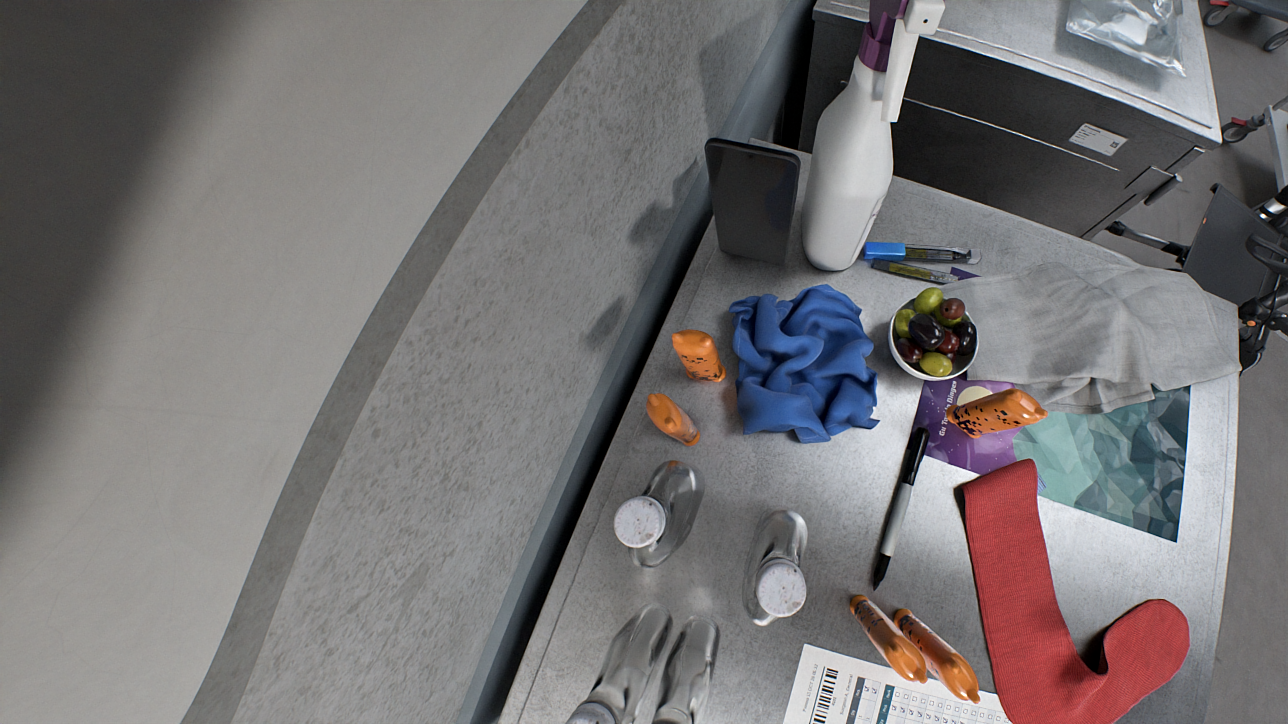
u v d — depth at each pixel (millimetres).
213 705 142
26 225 79
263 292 135
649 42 327
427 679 308
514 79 218
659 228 487
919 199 467
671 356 422
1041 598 345
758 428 351
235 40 100
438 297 222
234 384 133
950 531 368
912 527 370
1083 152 620
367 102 149
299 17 113
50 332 85
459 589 324
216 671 141
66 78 78
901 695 330
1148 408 391
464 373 262
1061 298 405
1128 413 391
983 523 364
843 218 350
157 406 109
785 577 222
